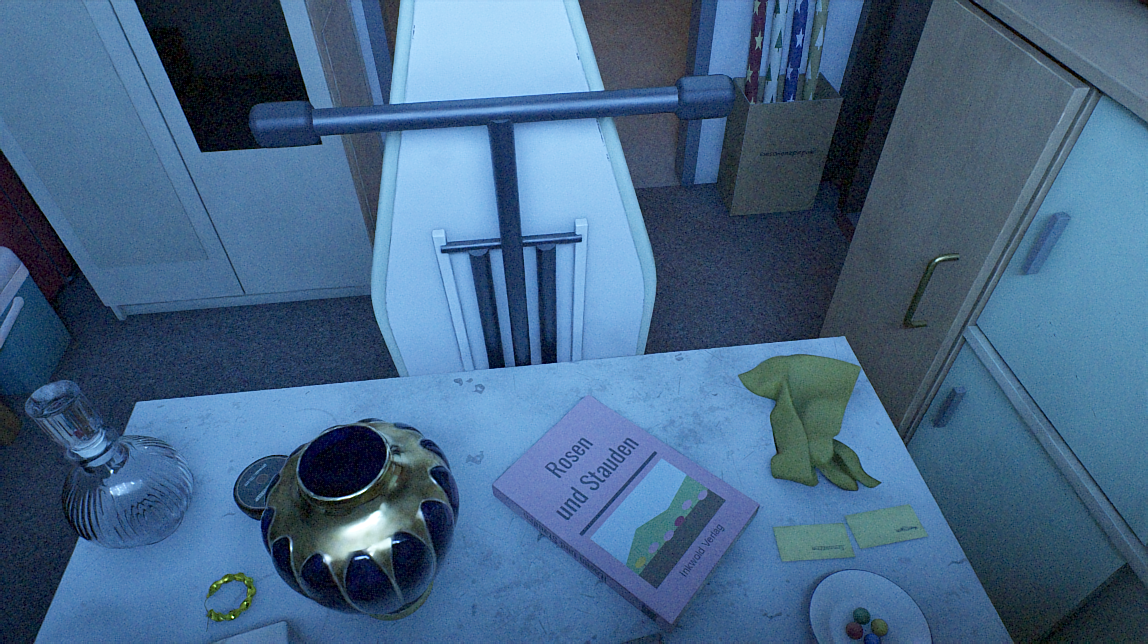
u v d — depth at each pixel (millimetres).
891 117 2195
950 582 689
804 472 749
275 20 1532
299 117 543
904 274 1018
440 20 526
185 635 660
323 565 521
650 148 2775
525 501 735
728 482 773
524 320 821
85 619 671
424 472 571
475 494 765
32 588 1504
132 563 712
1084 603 780
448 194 684
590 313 895
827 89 2264
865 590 670
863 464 788
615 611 672
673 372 890
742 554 712
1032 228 797
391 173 662
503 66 567
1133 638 730
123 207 1807
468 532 733
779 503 754
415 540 540
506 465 792
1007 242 828
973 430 936
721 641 651
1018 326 834
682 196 2534
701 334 2031
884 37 2211
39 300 1913
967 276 876
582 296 841
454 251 734
